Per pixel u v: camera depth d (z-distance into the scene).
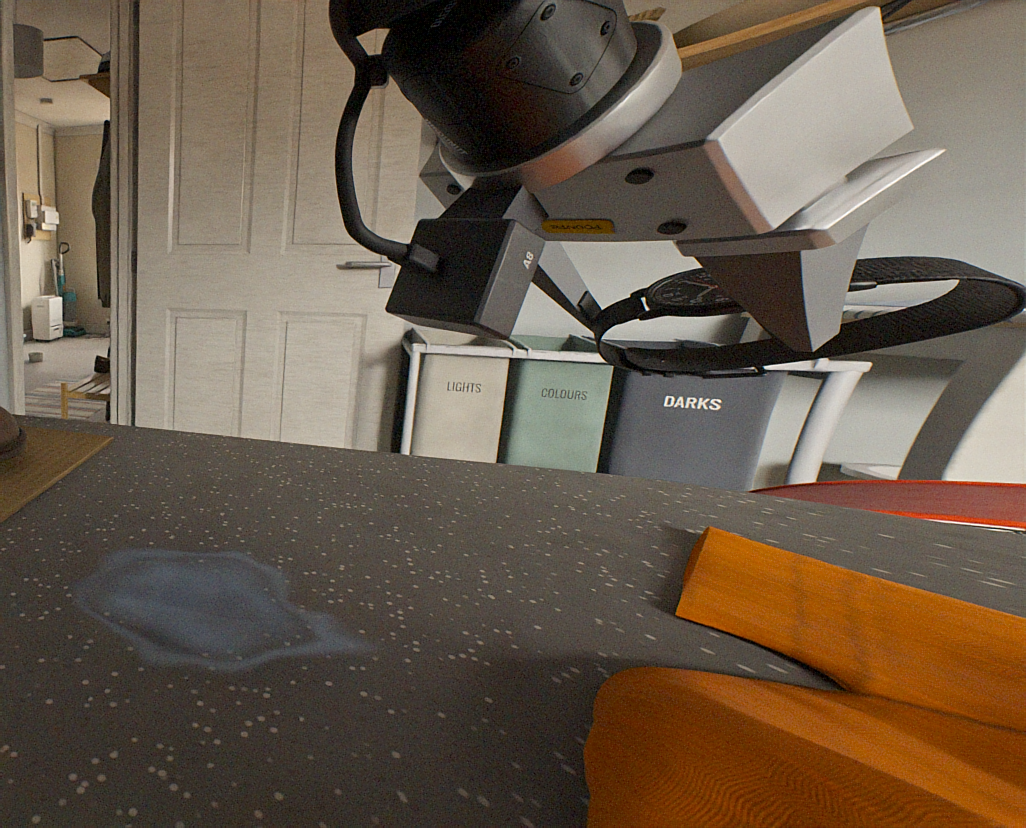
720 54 1.532
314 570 0.240
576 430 1.573
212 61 1.856
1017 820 0.167
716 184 0.201
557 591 0.224
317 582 0.232
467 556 0.250
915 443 1.427
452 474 0.344
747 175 0.200
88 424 0.437
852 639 0.218
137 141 2.011
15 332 1.283
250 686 0.176
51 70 4.604
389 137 1.758
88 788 0.141
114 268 2.125
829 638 0.216
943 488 0.939
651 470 1.537
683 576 0.241
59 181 7.003
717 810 0.136
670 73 0.203
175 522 0.281
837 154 0.209
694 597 0.224
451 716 0.163
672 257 1.737
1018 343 1.358
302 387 1.978
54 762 0.148
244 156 1.888
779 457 1.778
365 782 0.143
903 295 1.676
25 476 0.329
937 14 1.417
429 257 0.223
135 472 0.343
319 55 1.767
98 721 0.162
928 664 0.214
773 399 1.461
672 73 0.204
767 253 0.230
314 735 0.157
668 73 0.202
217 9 1.820
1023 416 1.368
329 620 0.208
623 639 0.200
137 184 2.040
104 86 2.224
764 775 0.142
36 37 3.072
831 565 0.260
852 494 0.923
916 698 0.199
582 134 0.201
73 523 0.280
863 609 0.233
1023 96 1.610
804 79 0.193
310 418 1.991
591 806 0.135
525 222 0.221
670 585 0.233
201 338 2.041
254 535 0.269
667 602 0.223
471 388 1.635
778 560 0.257
